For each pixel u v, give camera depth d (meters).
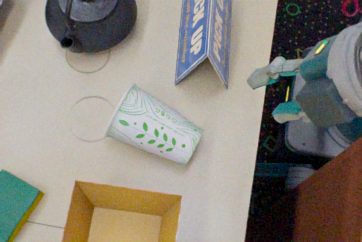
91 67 0.717
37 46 0.719
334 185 0.753
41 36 0.725
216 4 0.677
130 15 0.703
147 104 0.636
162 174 0.676
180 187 0.673
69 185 0.657
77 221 0.589
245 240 1.522
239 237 0.659
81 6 0.670
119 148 0.682
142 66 0.726
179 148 0.638
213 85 0.729
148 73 0.724
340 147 1.295
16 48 0.714
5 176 0.629
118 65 0.723
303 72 0.383
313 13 1.967
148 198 0.602
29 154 0.665
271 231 1.157
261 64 0.749
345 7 1.994
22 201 0.621
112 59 0.725
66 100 0.696
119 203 0.614
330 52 0.363
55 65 0.712
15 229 0.617
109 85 0.711
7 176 0.629
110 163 0.673
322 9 1.978
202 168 0.685
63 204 0.648
